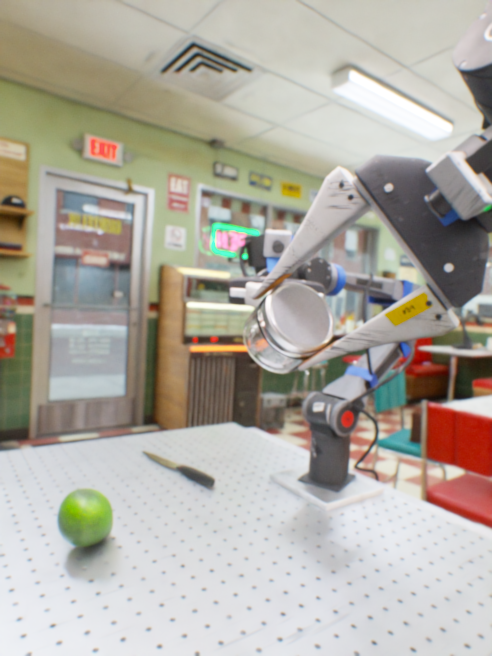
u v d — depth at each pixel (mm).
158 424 4101
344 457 781
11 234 3297
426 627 453
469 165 247
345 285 769
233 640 420
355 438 4052
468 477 1842
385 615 467
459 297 309
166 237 4053
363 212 346
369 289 798
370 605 482
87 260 3708
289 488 772
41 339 3552
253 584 506
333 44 2573
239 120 3701
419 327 329
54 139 3439
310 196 5070
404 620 461
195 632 427
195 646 410
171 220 4074
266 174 4679
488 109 262
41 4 2366
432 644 430
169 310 3875
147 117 3748
